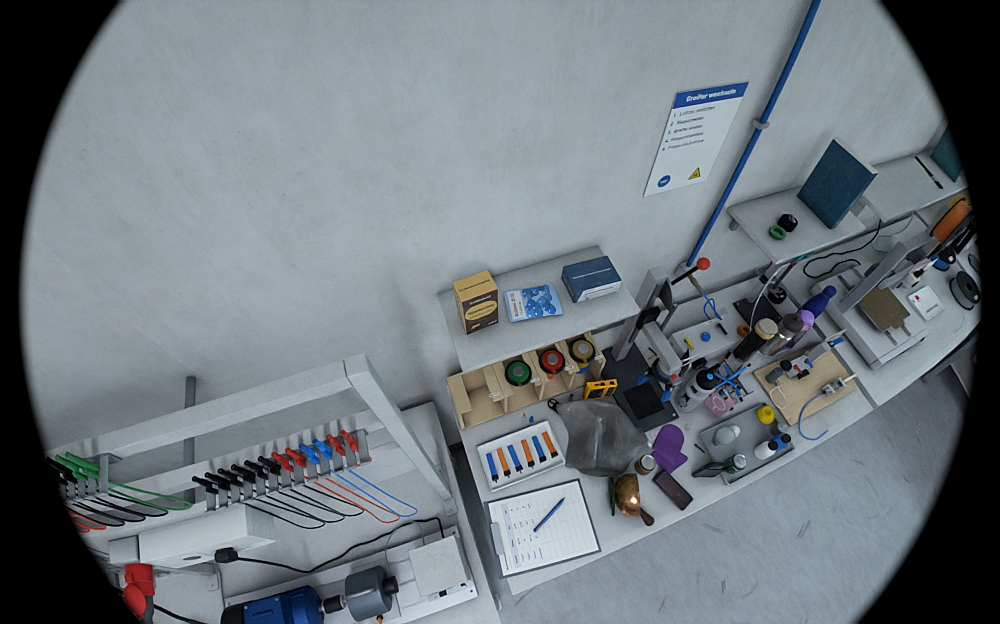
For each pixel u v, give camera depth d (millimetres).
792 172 1279
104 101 494
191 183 648
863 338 1523
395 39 598
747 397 1478
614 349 1537
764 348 1546
